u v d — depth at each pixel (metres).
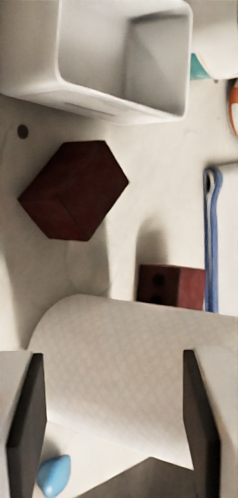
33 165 0.546
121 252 0.642
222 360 0.109
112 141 0.621
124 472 2.050
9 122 0.523
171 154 0.697
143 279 0.662
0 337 0.530
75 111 0.561
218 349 0.115
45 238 0.562
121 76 0.621
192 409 0.104
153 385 0.462
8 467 0.088
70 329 0.534
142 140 0.657
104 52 0.600
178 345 0.466
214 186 0.742
